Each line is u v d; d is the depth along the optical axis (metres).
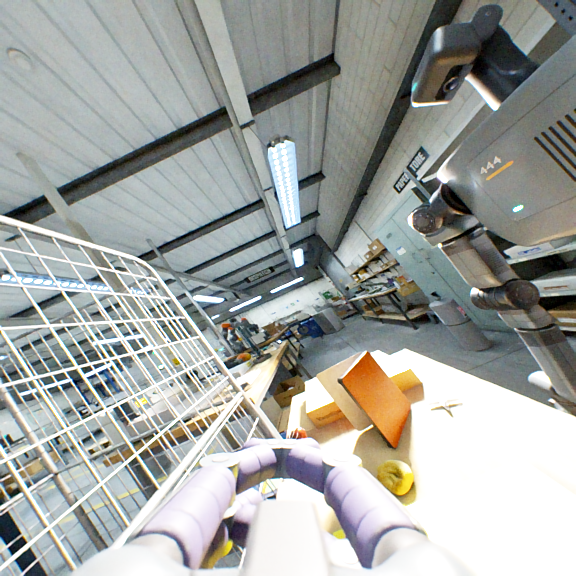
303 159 3.072
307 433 0.488
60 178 1.941
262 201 3.592
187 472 0.351
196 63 1.581
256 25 1.540
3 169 1.699
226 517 0.115
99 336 6.768
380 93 1.794
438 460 0.289
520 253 1.299
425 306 3.234
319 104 2.336
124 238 3.067
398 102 1.552
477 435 0.301
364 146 2.349
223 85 1.685
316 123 2.563
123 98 1.614
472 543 0.188
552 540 0.170
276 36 1.628
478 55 0.312
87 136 1.745
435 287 2.214
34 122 1.531
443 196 0.466
